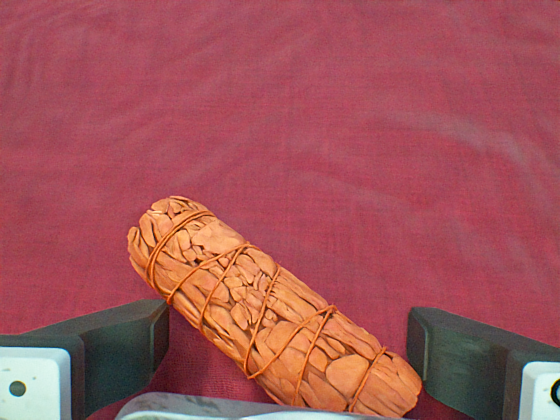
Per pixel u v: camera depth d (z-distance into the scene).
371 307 0.173
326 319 0.142
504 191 0.201
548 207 0.196
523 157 0.211
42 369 0.077
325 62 0.249
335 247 0.187
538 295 0.174
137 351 0.130
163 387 0.159
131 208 0.200
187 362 0.163
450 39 0.258
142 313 0.135
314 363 0.131
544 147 0.214
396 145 0.216
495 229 0.190
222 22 0.270
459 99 0.232
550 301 0.173
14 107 0.235
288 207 0.198
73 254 0.188
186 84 0.242
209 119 0.228
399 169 0.208
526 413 0.080
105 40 0.263
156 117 0.229
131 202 0.201
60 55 0.257
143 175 0.209
